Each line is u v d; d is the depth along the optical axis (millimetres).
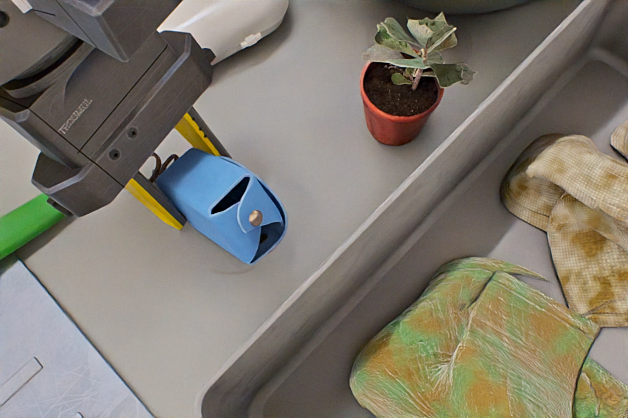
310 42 436
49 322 362
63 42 257
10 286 371
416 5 429
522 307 344
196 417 247
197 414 247
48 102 265
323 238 379
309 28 441
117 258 379
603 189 320
